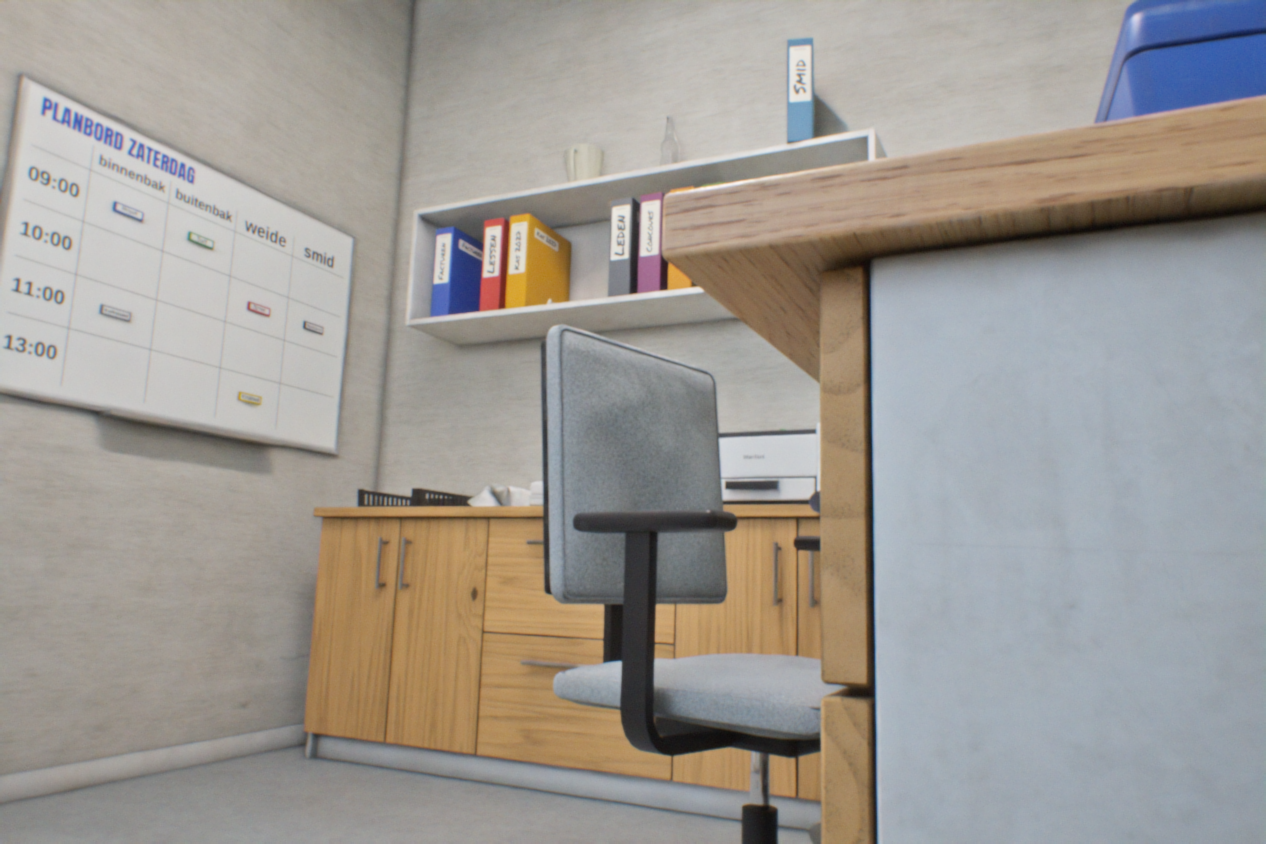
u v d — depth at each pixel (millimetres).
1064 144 305
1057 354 314
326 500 3264
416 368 3519
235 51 2988
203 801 2317
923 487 326
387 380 3571
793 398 2853
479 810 2315
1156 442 297
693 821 2274
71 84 2484
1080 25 2664
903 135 2839
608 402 1474
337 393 3317
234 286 2926
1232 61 343
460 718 2643
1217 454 289
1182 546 289
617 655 1505
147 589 2621
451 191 3588
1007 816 298
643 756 2387
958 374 327
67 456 2429
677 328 3066
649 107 3257
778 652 2281
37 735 2328
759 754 1315
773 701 1072
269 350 3043
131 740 2556
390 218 3643
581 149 3135
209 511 2820
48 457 2384
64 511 2415
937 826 306
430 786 2556
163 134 2734
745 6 3156
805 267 369
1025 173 309
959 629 313
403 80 3754
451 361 3452
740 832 2188
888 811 313
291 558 3106
